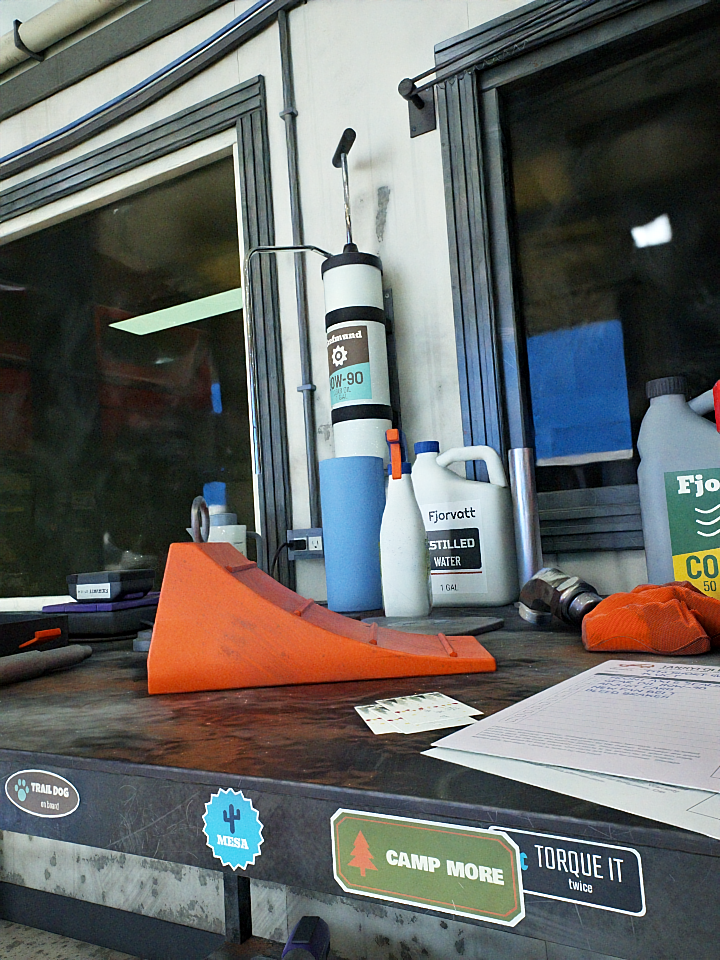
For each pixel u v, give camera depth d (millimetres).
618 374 2359
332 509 1238
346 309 1447
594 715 450
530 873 322
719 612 664
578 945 311
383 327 1483
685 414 827
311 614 672
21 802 488
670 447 811
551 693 516
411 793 342
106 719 543
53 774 474
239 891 1488
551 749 387
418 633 830
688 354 4271
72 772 466
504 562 1152
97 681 713
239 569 668
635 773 344
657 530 808
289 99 1695
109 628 1081
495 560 1145
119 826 444
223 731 482
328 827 373
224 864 404
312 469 1626
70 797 466
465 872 336
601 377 2384
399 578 1033
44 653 781
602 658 650
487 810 320
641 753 372
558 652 694
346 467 1231
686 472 798
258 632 621
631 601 692
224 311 4073
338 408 1449
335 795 358
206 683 619
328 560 1246
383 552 1049
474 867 334
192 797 417
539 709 473
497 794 333
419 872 347
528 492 1153
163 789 428
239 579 631
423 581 1038
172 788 425
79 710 583
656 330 2653
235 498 6331
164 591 625
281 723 492
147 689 651
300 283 1660
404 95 1476
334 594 1232
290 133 1687
